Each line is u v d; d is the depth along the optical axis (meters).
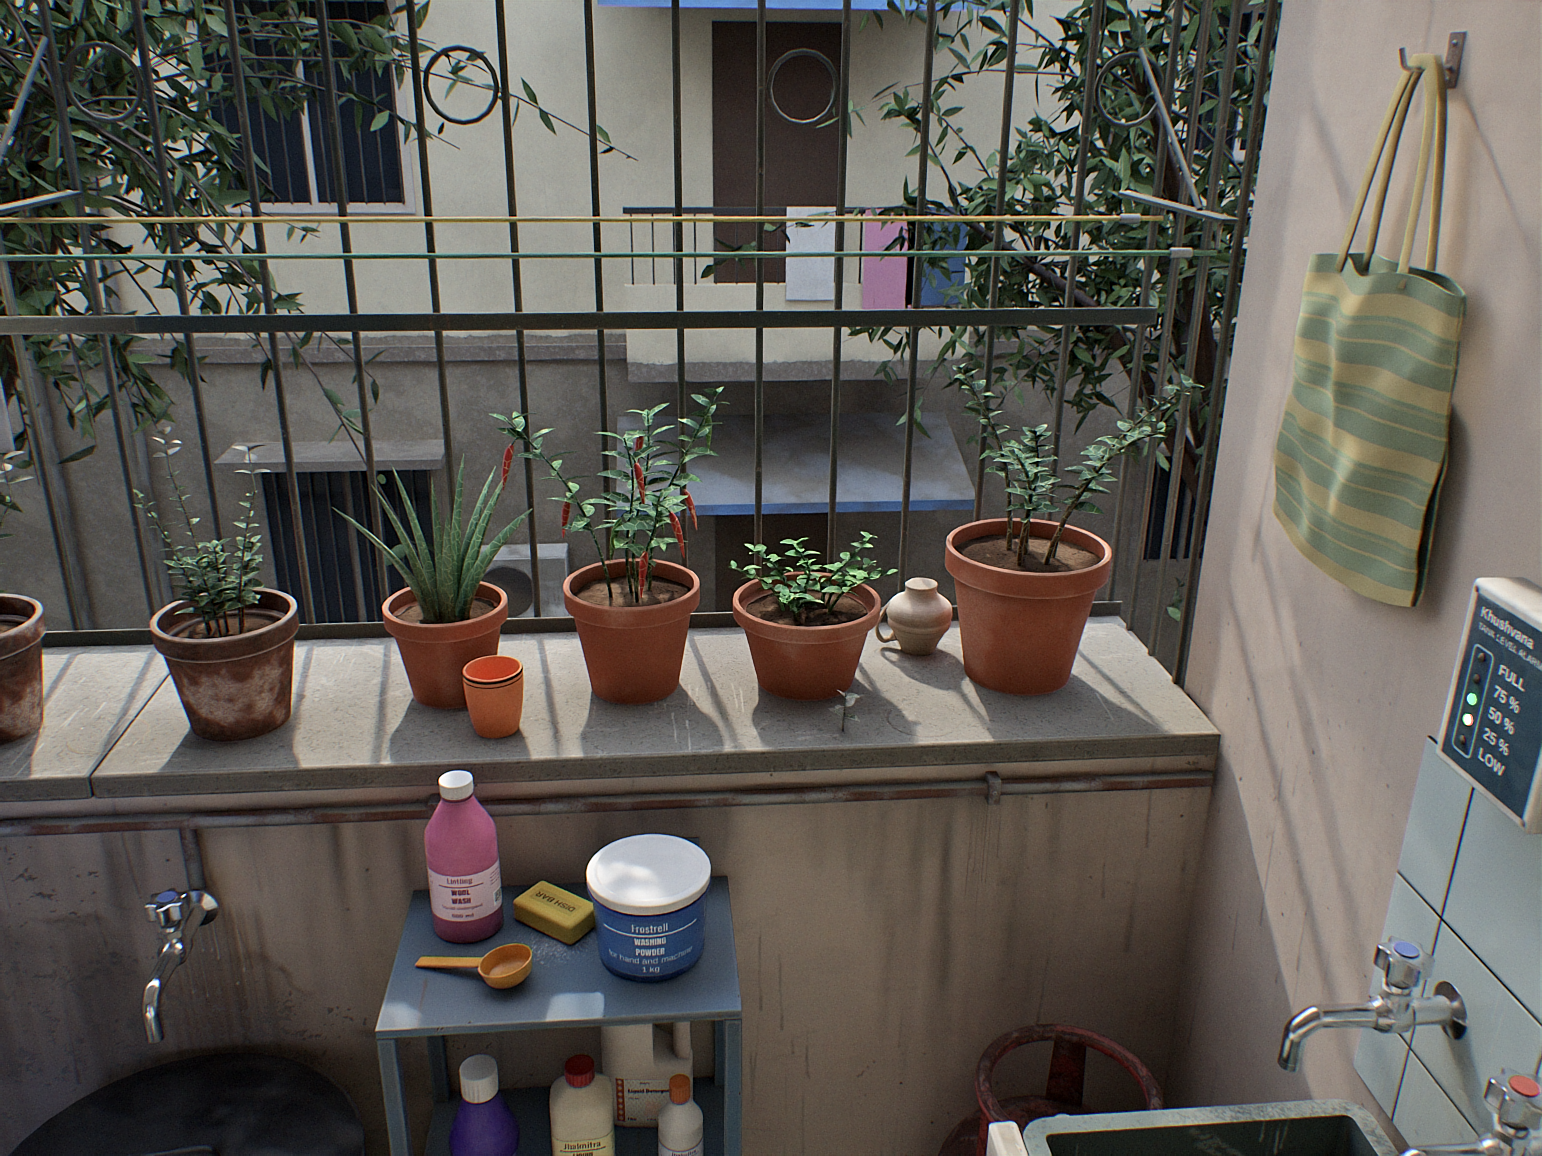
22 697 1.578
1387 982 1.159
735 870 1.663
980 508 1.903
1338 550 1.283
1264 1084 1.554
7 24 4.206
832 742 1.605
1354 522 1.247
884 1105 1.833
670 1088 1.556
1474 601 1.063
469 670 1.613
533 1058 1.745
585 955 1.502
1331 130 1.348
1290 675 1.465
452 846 1.468
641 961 1.443
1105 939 1.759
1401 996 1.150
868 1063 1.802
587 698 1.711
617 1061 1.642
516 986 1.450
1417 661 1.220
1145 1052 1.841
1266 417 1.506
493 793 1.589
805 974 1.735
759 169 1.696
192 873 1.566
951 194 6.257
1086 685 1.760
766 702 1.705
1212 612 1.666
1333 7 1.338
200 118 3.548
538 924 1.536
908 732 1.631
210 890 1.603
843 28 1.642
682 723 1.648
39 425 1.739
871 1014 1.770
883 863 1.680
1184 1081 1.794
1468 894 1.146
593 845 1.630
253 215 1.660
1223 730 1.642
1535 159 1.041
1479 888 1.131
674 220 1.566
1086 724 1.655
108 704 1.684
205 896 1.572
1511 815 1.023
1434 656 1.193
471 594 1.654
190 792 1.534
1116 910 1.743
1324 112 1.361
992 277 1.778
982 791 1.626
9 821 1.528
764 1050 1.776
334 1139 1.530
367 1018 1.696
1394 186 1.238
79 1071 1.686
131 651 1.836
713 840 1.643
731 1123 1.475
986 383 1.833
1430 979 1.207
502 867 1.629
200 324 1.700
